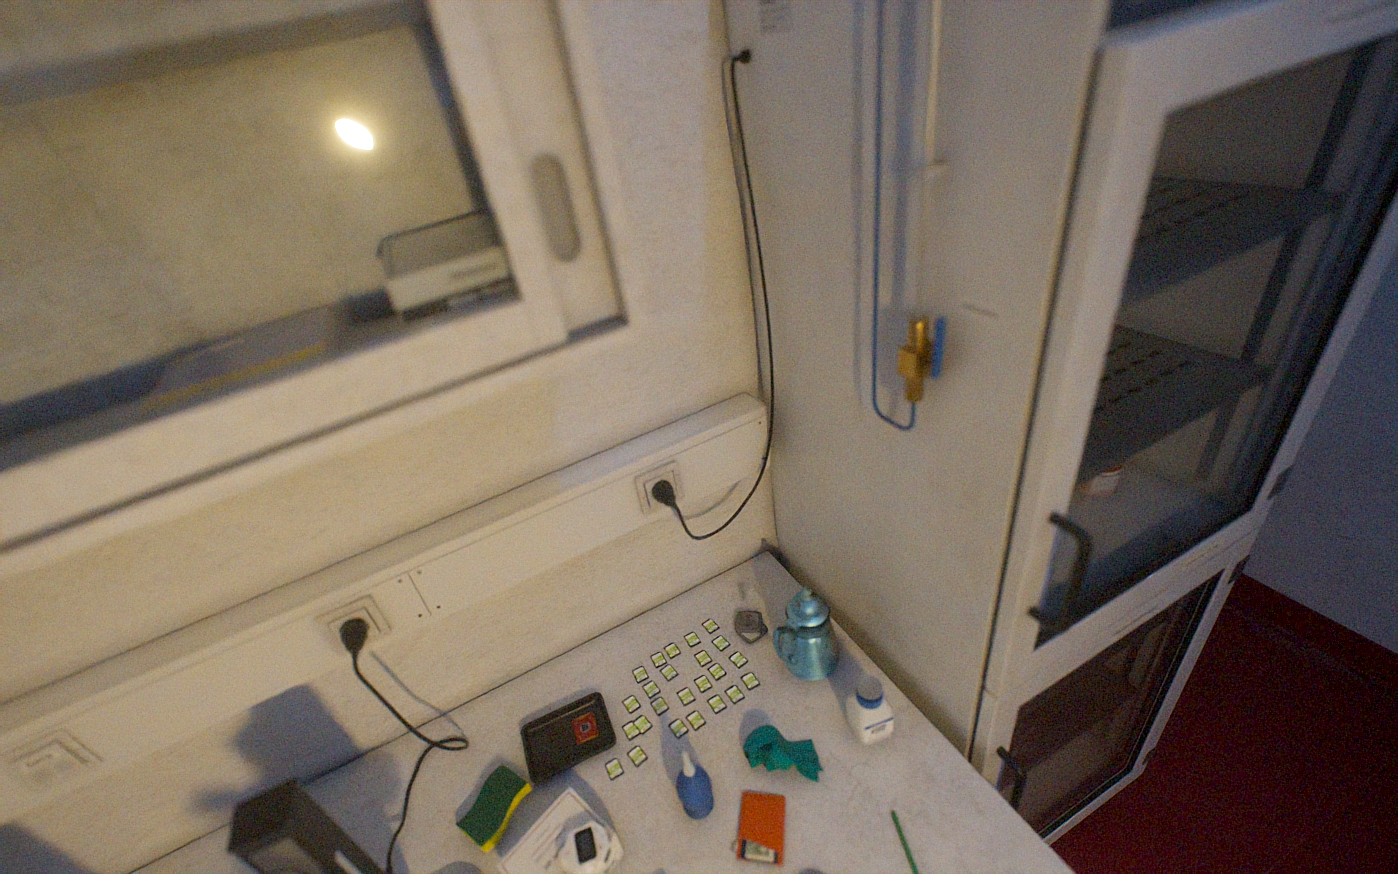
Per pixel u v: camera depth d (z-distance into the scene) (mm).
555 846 872
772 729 971
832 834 874
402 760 1098
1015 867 803
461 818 992
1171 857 1395
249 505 847
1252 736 1566
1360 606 1597
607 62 796
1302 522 1645
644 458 1015
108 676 824
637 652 1196
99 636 839
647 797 965
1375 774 1451
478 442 953
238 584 889
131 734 842
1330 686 1629
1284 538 1698
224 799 1041
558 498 976
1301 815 1414
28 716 791
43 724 788
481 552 956
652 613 1270
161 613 861
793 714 1032
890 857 838
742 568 1326
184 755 972
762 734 965
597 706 1112
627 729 1064
